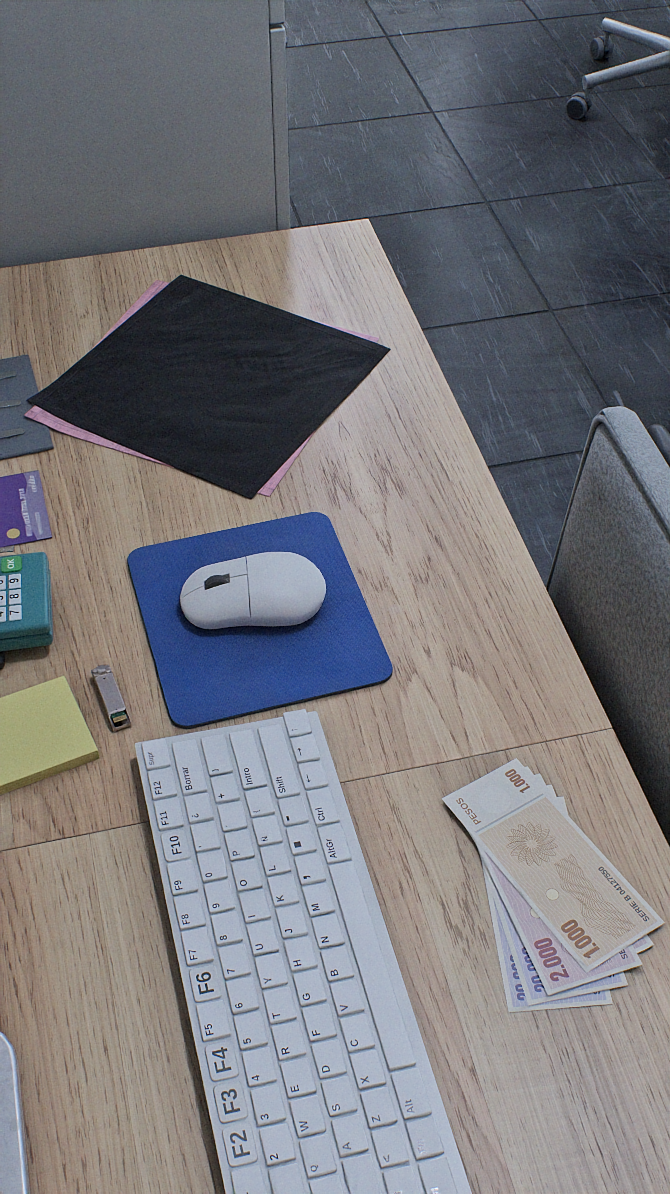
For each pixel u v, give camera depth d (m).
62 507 1.148
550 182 2.931
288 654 1.032
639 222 2.824
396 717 0.996
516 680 1.020
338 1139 0.769
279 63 1.329
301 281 1.373
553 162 2.988
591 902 0.887
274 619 1.033
